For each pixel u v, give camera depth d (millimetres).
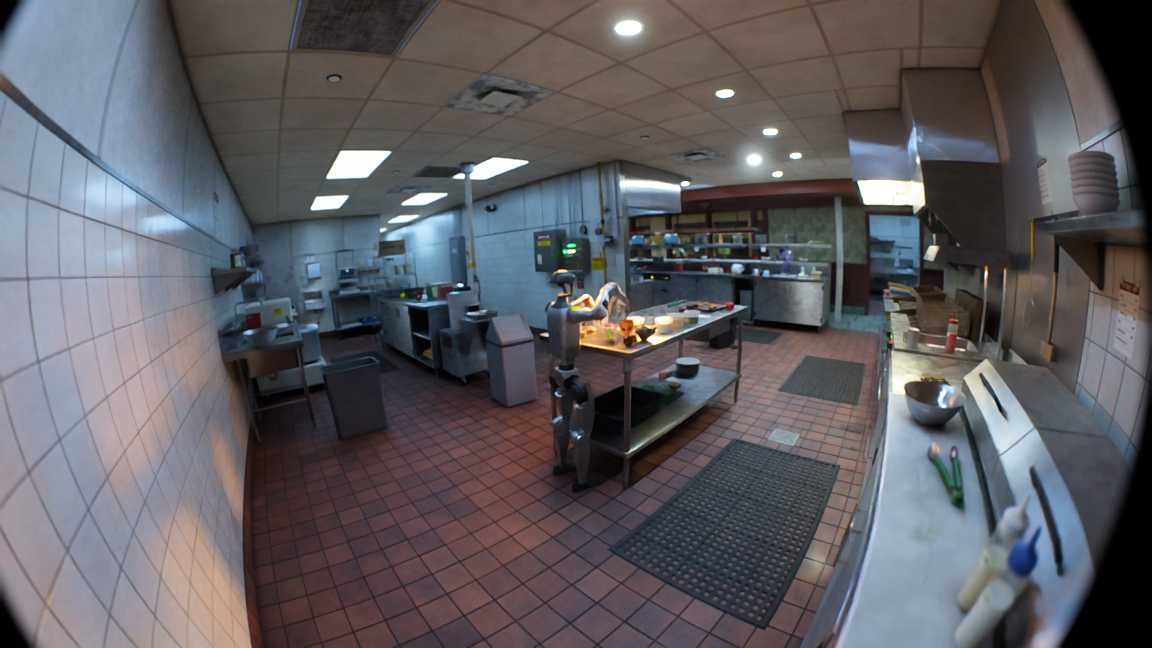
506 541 1737
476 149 3842
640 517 1850
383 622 1150
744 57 1725
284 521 1716
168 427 873
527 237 6417
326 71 1628
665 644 1023
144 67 572
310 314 7184
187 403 1161
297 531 1653
